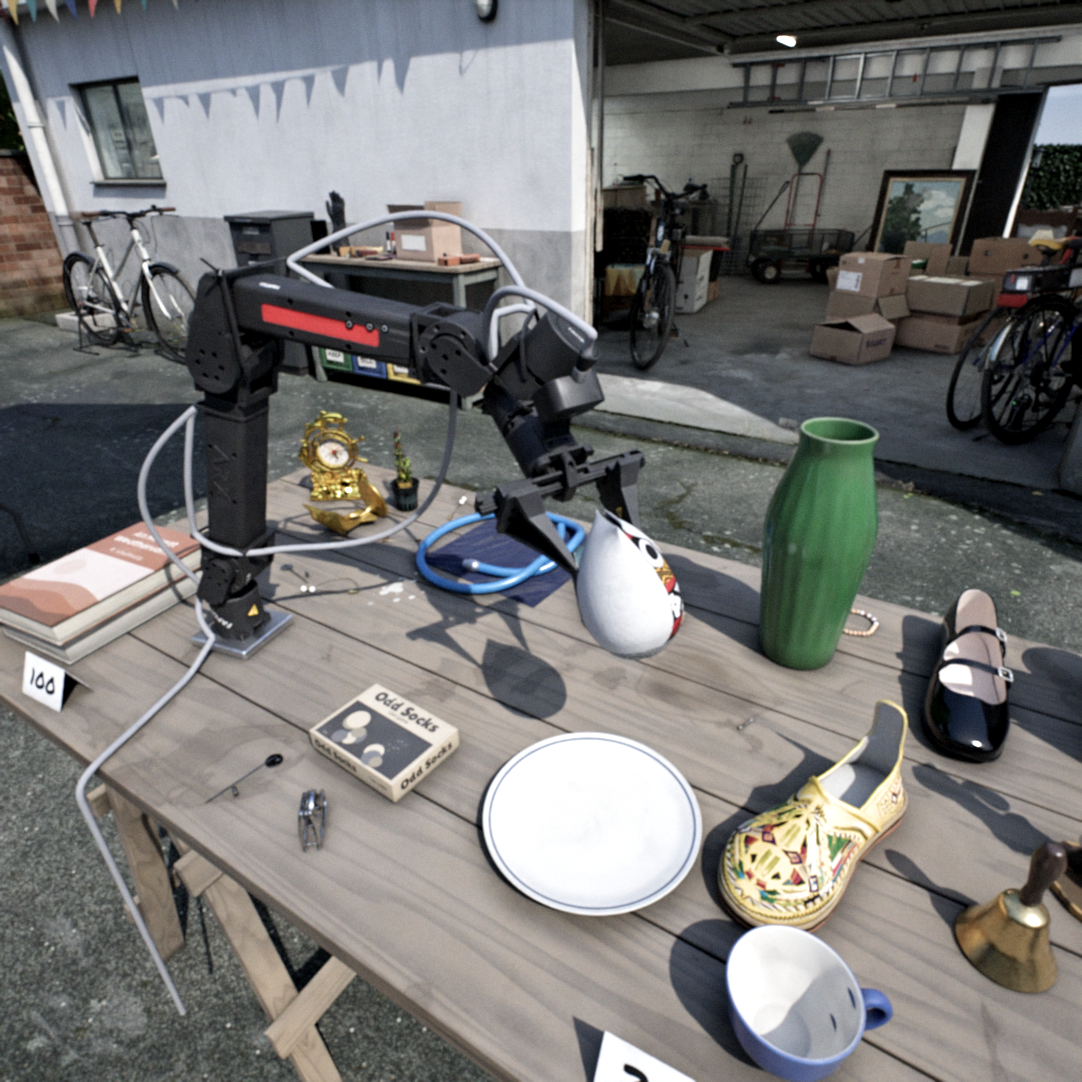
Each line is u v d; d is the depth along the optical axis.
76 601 0.867
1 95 6.884
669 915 0.567
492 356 0.622
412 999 0.513
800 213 9.580
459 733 0.752
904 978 0.521
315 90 4.287
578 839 0.625
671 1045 0.483
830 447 0.709
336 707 0.791
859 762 0.678
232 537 0.807
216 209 5.213
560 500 0.628
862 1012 0.443
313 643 0.898
